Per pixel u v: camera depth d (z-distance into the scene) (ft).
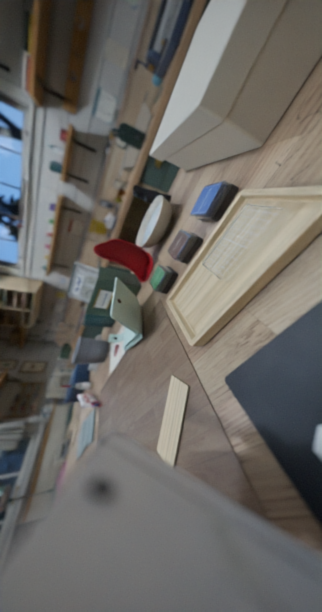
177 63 2.795
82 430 1.746
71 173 5.075
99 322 1.831
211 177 0.862
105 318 1.847
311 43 0.469
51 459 5.469
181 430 0.570
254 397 0.384
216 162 0.858
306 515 0.283
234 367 0.470
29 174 4.862
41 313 8.206
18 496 4.845
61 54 3.754
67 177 5.019
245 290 0.449
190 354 0.644
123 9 3.542
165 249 1.148
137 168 3.586
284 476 0.320
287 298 0.398
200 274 0.687
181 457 0.544
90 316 1.785
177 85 0.879
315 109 0.463
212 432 0.471
